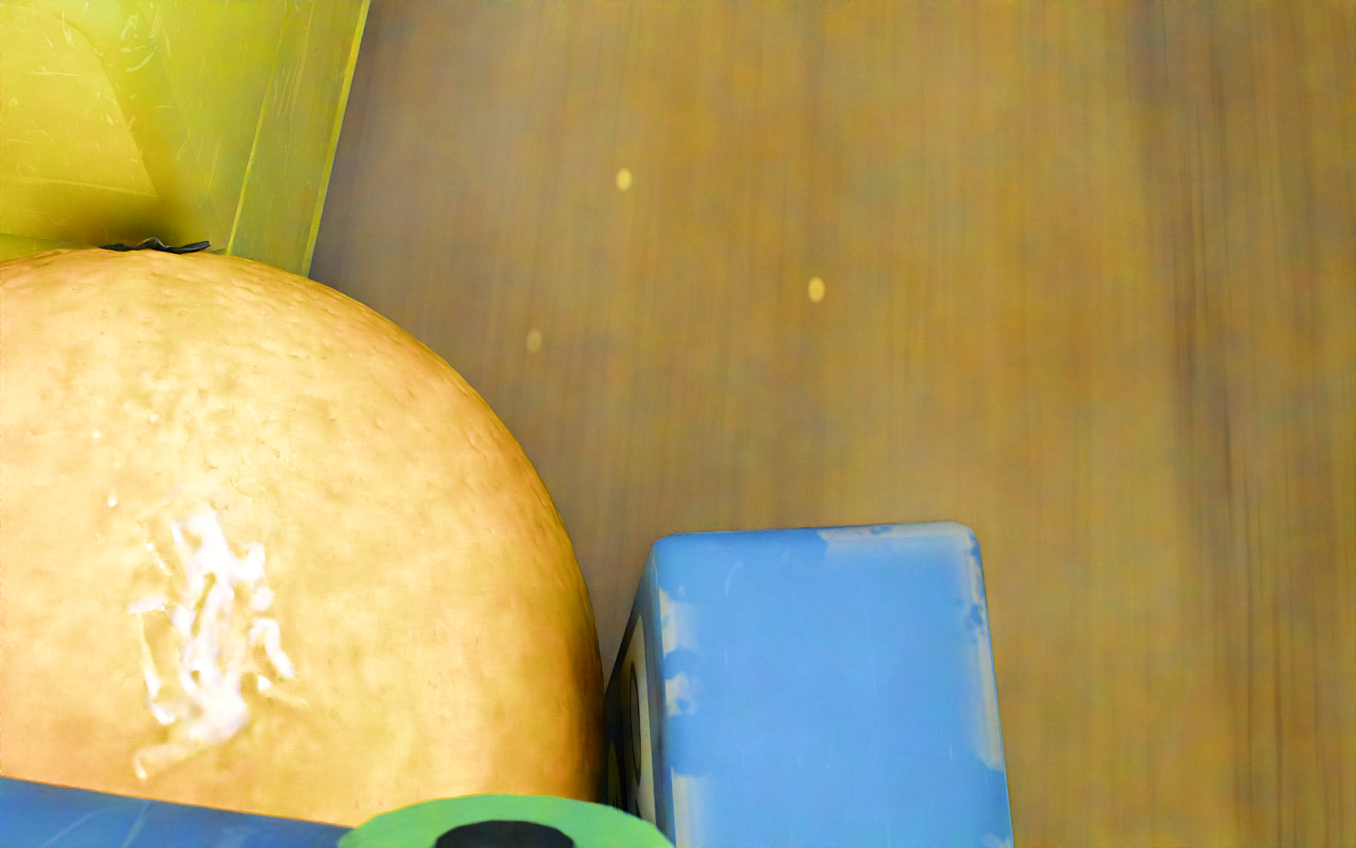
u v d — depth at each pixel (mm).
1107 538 207
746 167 218
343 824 116
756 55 224
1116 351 215
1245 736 201
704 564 124
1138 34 231
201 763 111
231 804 112
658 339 210
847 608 124
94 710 109
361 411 128
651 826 81
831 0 228
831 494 206
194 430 119
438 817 81
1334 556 209
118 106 126
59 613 110
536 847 77
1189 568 207
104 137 132
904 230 218
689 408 208
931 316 214
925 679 123
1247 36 232
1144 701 201
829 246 216
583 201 215
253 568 116
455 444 135
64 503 113
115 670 110
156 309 126
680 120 220
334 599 118
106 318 123
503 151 216
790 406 209
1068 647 203
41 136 133
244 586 115
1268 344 218
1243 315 219
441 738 122
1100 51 229
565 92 220
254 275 138
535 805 83
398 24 221
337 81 200
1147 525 208
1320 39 234
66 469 115
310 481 121
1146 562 207
